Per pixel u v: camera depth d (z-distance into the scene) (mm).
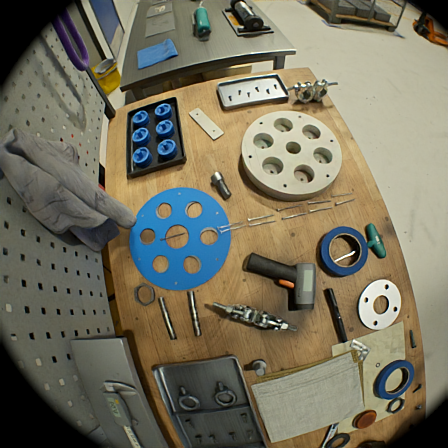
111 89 1932
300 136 621
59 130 386
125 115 728
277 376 471
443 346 1142
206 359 481
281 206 608
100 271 470
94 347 280
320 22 2341
